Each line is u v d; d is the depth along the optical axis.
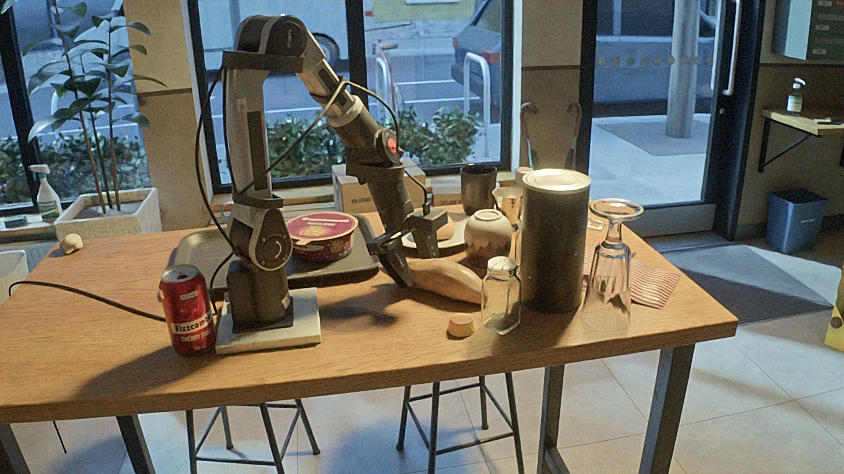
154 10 2.502
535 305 0.953
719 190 3.511
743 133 3.238
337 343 0.889
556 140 3.056
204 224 2.901
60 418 0.768
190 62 2.653
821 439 1.933
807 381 2.237
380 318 0.950
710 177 3.466
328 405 2.246
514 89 3.015
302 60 0.807
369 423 2.149
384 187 0.975
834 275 3.038
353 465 1.957
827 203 3.523
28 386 0.788
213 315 0.921
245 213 0.856
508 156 3.199
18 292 1.051
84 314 0.976
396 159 0.983
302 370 0.828
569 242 0.904
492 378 2.374
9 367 0.830
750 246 3.412
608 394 2.251
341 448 2.032
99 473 1.901
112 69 2.196
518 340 0.883
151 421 2.157
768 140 3.277
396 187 0.980
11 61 2.580
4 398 0.761
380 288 1.042
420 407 2.225
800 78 3.166
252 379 0.810
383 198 0.980
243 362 0.847
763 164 3.284
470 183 1.273
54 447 2.007
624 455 1.950
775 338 2.530
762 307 2.769
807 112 3.127
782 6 2.925
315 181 3.070
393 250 0.985
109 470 1.916
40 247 2.711
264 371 0.827
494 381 2.356
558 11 2.812
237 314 0.896
